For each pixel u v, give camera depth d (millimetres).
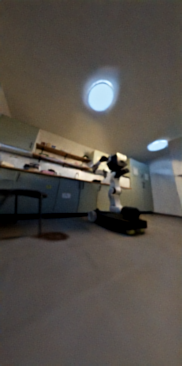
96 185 1836
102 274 405
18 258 469
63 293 315
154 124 1782
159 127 1845
